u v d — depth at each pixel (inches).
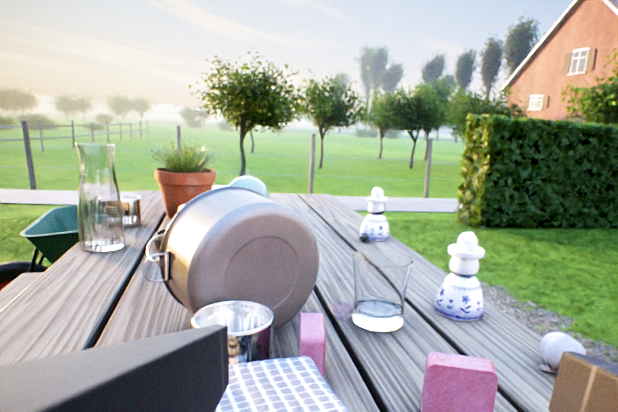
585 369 2.24
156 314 24.05
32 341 20.38
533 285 124.90
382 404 17.83
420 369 20.21
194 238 19.39
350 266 34.51
